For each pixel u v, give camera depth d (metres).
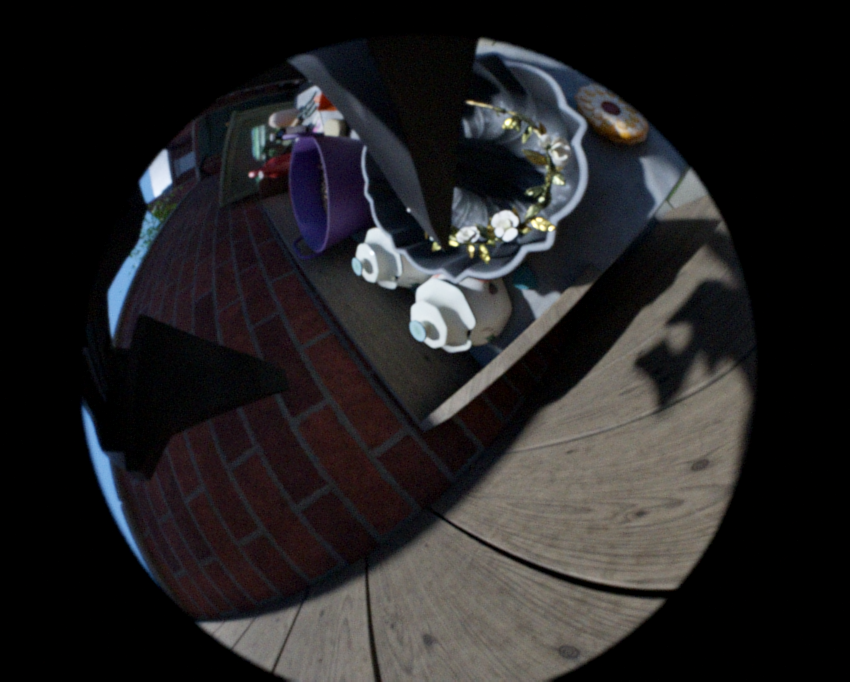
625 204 0.078
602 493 0.076
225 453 0.217
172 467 0.155
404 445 0.307
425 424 0.282
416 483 0.284
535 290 0.218
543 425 0.232
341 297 0.361
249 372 0.066
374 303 0.372
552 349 0.498
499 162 0.120
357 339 0.330
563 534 0.074
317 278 0.369
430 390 0.322
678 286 0.099
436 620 0.060
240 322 0.317
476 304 0.225
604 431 0.124
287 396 0.291
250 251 0.406
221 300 0.323
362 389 0.329
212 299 0.316
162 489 0.121
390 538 0.229
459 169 0.121
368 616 0.080
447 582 0.095
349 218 0.272
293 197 0.311
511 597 0.055
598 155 0.062
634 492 0.054
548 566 0.061
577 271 0.163
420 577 0.115
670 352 0.087
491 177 0.137
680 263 0.099
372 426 0.308
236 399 0.056
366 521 0.241
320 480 0.252
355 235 0.443
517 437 0.268
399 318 0.369
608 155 0.054
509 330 0.283
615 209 0.090
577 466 0.118
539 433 0.223
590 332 0.355
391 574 0.138
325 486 0.250
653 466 0.053
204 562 0.098
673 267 0.119
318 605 0.106
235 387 0.058
